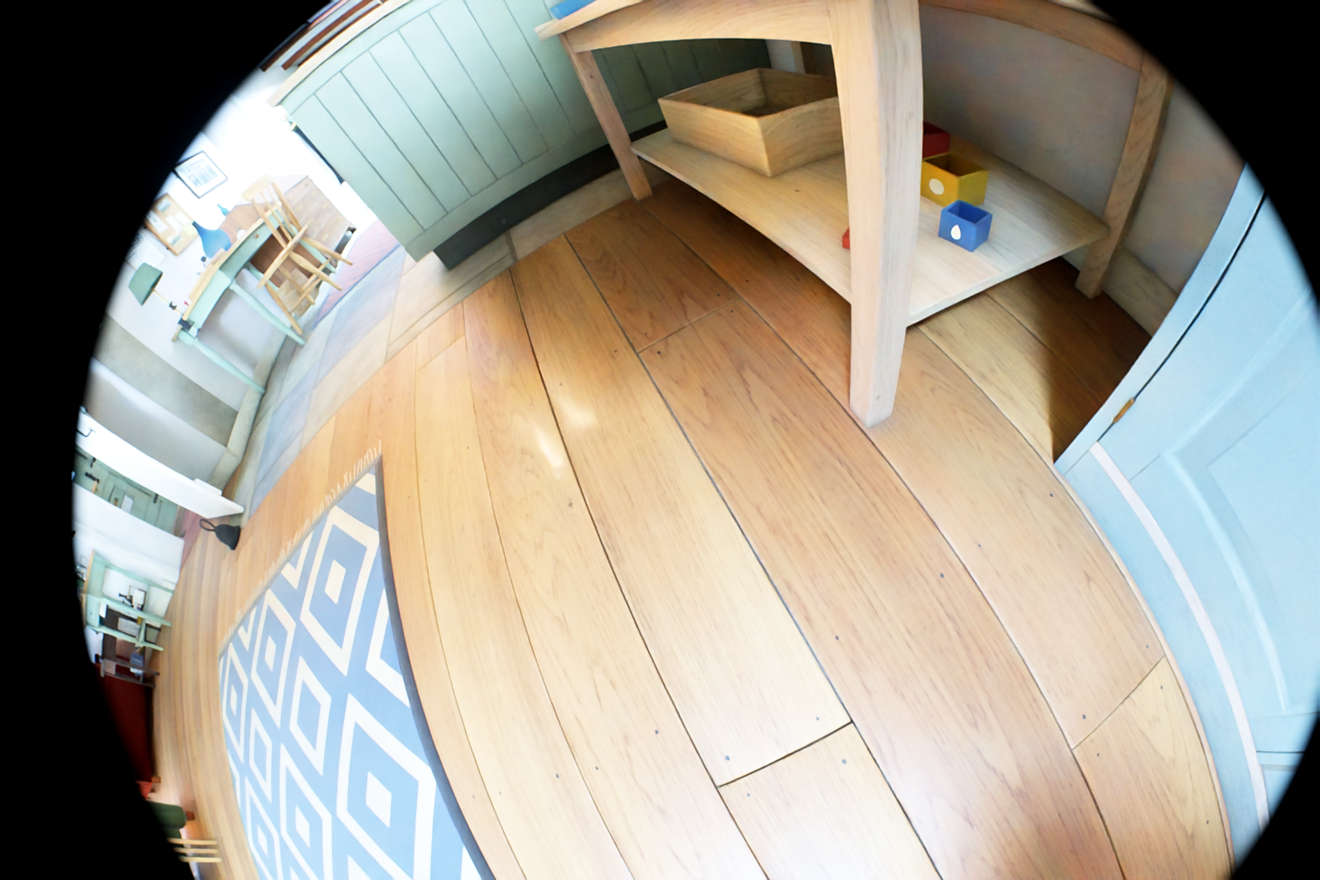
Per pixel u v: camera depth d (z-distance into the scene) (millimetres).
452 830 483
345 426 975
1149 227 374
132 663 967
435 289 1122
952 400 558
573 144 951
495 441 745
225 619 915
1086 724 358
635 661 534
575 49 534
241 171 1236
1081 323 546
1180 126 180
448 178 856
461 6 420
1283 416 125
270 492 1044
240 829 573
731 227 826
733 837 422
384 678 615
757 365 659
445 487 740
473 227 1071
